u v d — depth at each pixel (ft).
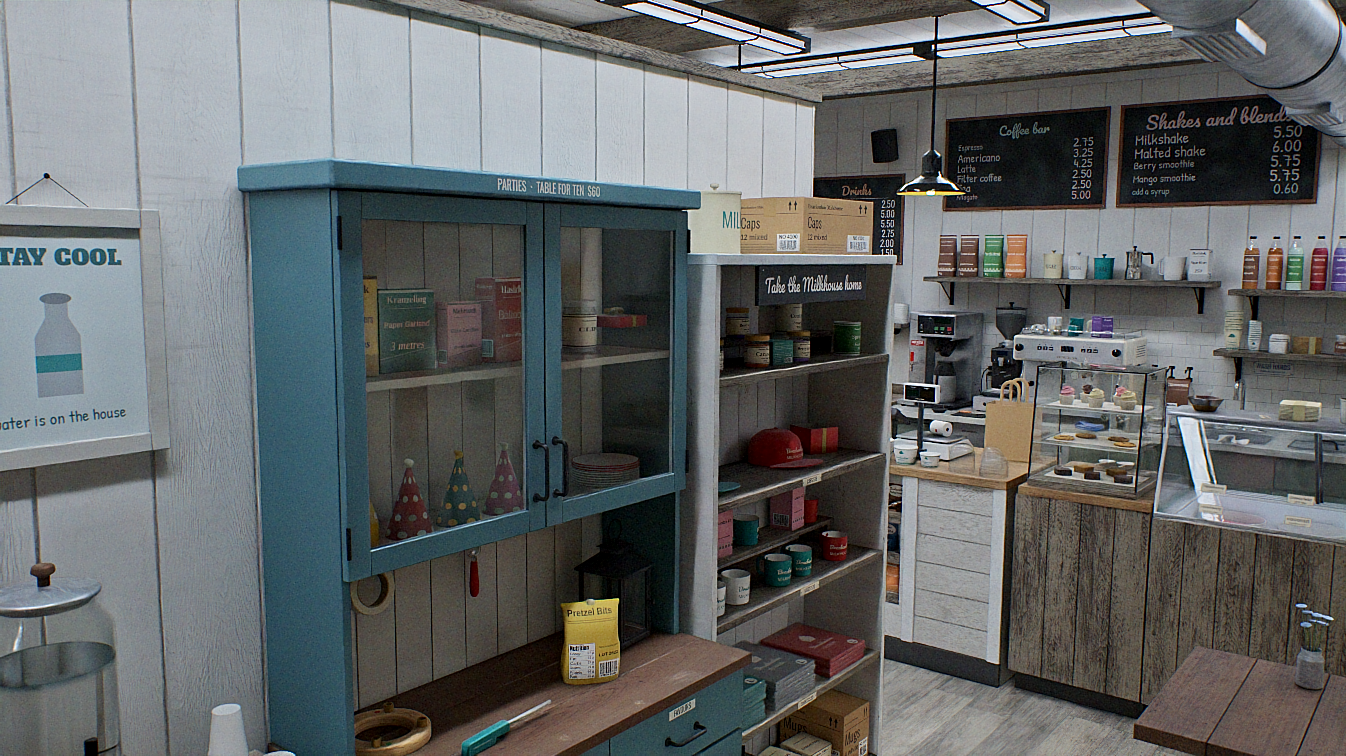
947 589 15.360
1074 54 17.885
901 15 13.838
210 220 6.562
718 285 8.944
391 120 7.561
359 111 7.346
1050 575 14.343
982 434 20.624
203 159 6.497
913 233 23.414
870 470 11.860
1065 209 21.316
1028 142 21.616
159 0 6.215
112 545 6.242
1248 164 19.188
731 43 15.733
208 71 6.480
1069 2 15.373
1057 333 20.224
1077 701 14.482
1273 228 19.059
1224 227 19.549
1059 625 14.326
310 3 6.987
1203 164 19.646
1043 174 21.484
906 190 15.849
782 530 11.539
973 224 22.523
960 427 20.893
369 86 7.395
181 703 6.653
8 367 5.703
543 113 8.736
